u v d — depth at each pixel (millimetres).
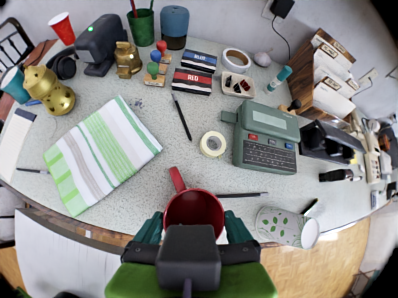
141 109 295
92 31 223
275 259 862
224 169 277
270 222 214
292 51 387
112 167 231
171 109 305
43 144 234
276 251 886
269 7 271
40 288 151
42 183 209
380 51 165
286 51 396
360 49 235
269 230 209
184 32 322
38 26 295
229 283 51
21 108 247
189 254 55
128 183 242
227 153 289
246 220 249
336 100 302
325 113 318
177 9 273
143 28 303
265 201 266
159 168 260
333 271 809
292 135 262
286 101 373
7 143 206
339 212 280
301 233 148
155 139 270
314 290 730
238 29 368
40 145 232
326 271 816
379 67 225
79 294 194
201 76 326
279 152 263
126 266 63
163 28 306
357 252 892
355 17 149
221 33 394
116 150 242
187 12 278
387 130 427
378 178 319
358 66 300
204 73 331
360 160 369
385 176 357
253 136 262
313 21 256
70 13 299
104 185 220
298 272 822
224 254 75
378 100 367
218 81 353
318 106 338
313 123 282
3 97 260
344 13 168
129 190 238
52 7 244
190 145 283
